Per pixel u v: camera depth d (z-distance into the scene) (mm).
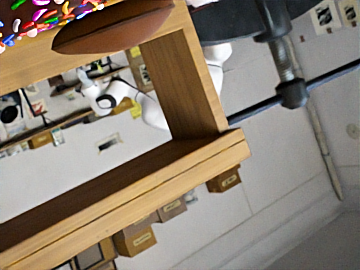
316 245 7608
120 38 487
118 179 978
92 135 6648
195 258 7260
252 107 1430
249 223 7741
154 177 939
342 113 8111
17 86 836
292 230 8048
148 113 3237
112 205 897
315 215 8288
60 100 6477
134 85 6978
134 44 507
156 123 3237
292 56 8240
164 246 7040
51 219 879
